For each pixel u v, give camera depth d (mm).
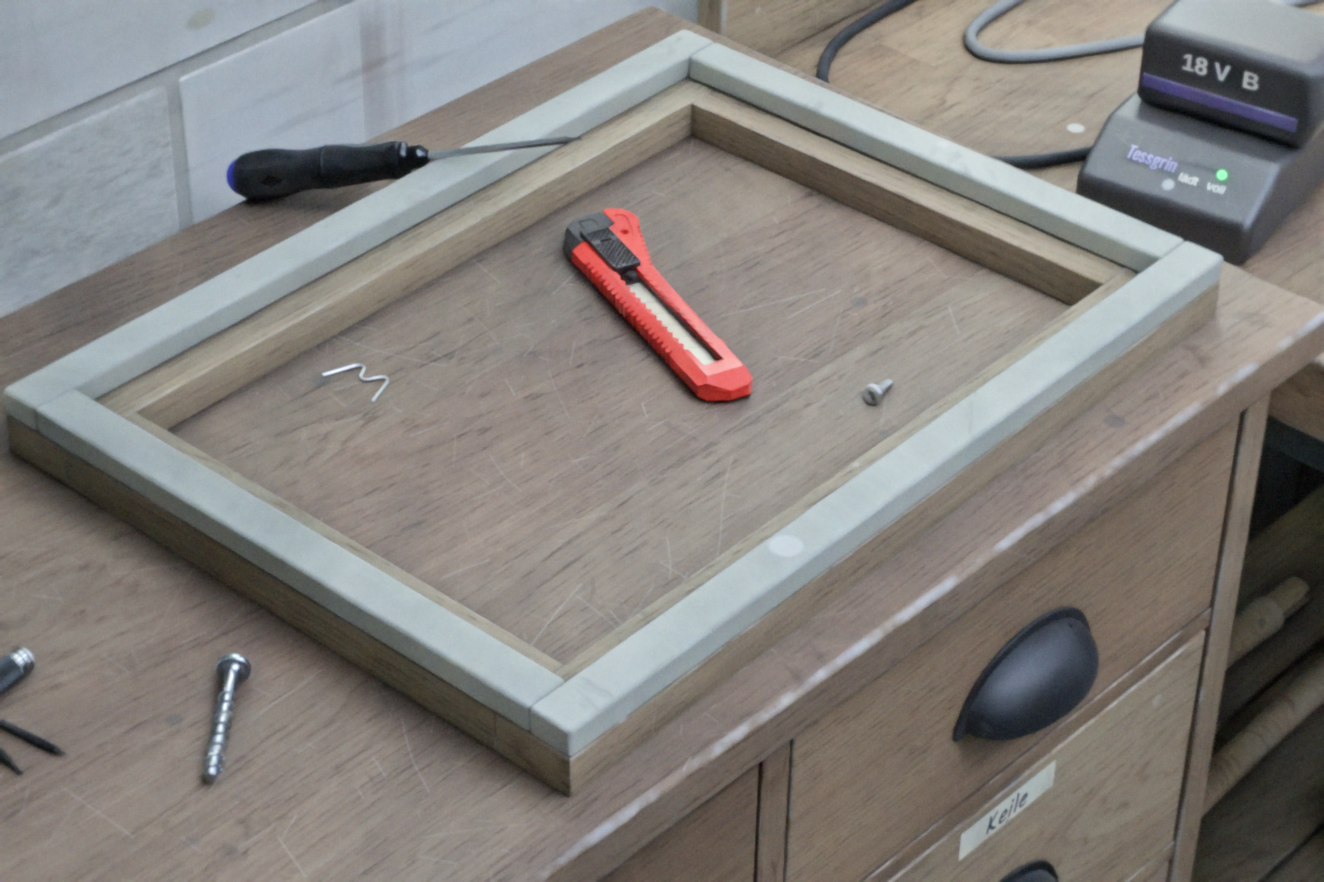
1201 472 1447
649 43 1640
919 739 1340
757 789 1252
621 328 1407
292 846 1116
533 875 1106
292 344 1376
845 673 1215
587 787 1145
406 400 1355
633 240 1450
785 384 1371
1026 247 1434
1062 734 1454
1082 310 1389
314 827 1124
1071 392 1335
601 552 1265
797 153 1509
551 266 1450
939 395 1365
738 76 1541
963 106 1709
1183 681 1538
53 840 1116
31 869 1104
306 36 1539
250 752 1158
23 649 1190
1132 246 1411
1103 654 1450
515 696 1137
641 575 1253
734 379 1356
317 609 1203
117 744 1161
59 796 1136
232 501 1235
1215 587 1519
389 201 1433
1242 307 1430
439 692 1169
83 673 1196
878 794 1332
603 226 1453
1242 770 2276
